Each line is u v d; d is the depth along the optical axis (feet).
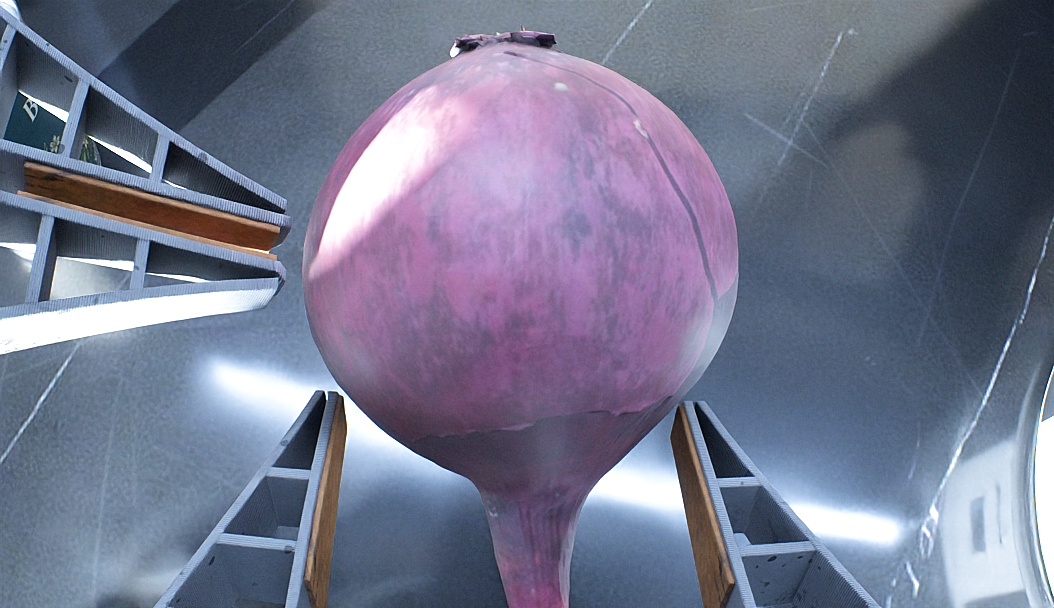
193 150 0.352
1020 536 1.010
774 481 1.006
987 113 1.347
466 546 0.918
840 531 0.987
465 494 0.946
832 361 1.092
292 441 0.412
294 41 1.204
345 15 1.240
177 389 0.940
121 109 0.332
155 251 0.333
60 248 0.322
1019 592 0.972
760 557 0.386
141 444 0.899
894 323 1.131
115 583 0.813
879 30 1.392
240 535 0.345
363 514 0.915
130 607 0.804
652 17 1.320
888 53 1.369
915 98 1.331
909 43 1.391
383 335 0.352
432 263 0.341
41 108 0.839
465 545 0.919
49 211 0.293
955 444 1.061
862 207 1.212
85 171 0.310
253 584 0.358
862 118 1.291
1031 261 1.219
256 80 1.163
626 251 0.359
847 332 1.115
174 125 1.108
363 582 0.879
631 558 0.940
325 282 0.366
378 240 0.348
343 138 1.138
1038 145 1.336
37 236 0.308
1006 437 1.075
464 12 1.272
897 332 1.126
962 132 1.315
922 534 0.997
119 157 1.070
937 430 1.067
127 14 1.190
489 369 0.349
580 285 0.348
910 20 1.420
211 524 0.874
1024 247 1.229
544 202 0.345
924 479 1.032
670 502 0.978
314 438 0.442
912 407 1.077
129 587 0.815
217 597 0.344
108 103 0.330
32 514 0.823
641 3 1.331
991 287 1.184
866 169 1.245
